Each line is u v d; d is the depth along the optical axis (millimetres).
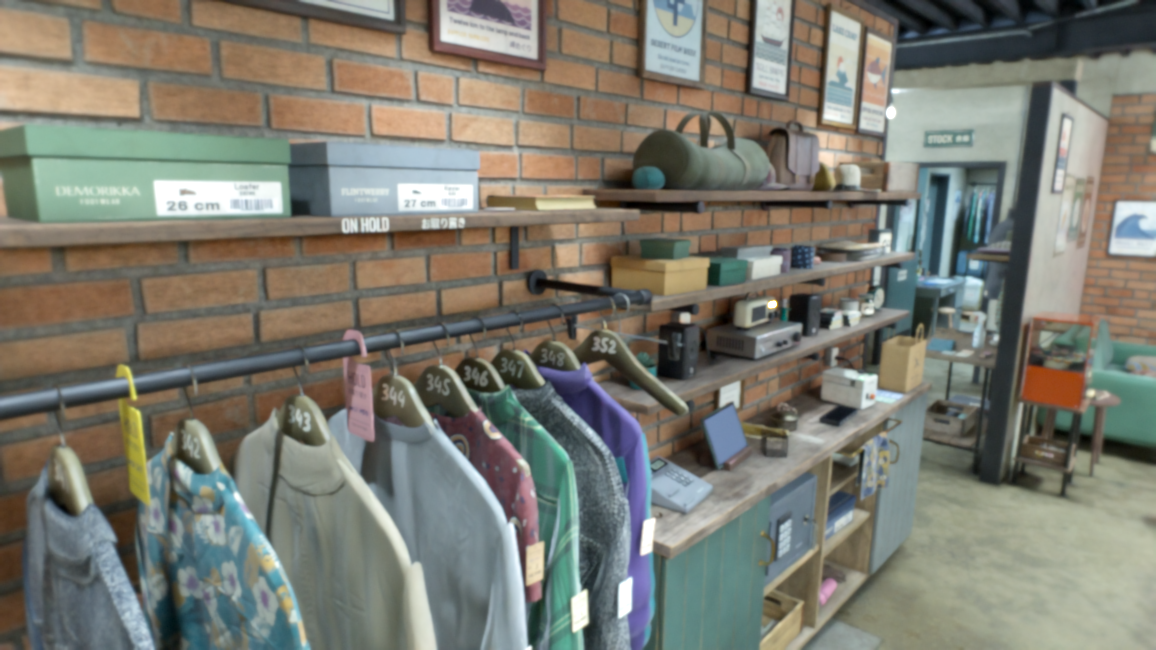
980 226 9964
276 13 1267
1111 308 6009
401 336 1131
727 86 2401
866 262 2886
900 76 5151
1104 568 3459
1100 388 4869
